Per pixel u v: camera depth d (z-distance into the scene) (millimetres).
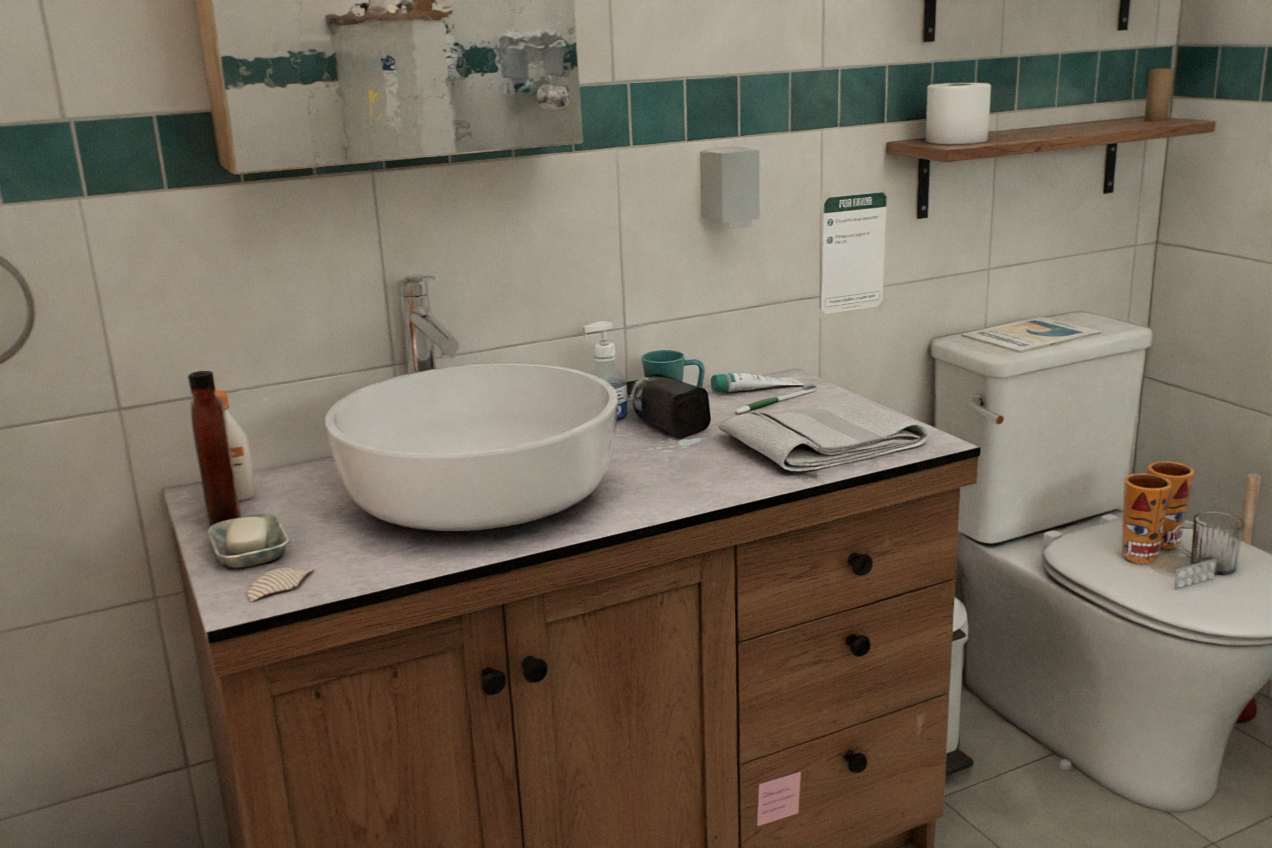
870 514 1786
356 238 1800
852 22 2081
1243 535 2360
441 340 1696
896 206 2233
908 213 2250
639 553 1581
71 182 1608
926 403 2403
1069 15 2291
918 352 2356
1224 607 1975
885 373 2333
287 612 1384
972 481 1820
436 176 1828
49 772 1816
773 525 1670
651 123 1964
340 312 1820
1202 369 2522
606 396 1683
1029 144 2113
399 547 1542
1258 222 2343
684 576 1663
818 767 1885
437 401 1815
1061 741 2334
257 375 1790
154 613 1820
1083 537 2248
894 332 2315
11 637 1736
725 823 1828
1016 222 2376
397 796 1563
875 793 1961
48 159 1588
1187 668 1998
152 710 1861
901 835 2109
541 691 1609
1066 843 2114
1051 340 2267
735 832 1843
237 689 1414
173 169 1660
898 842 2111
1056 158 2377
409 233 1834
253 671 1416
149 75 1614
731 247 2098
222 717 1443
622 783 1726
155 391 1731
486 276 1909
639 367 2082
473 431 1830
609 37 1890
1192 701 2046
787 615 1767
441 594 1466
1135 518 2100
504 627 1563
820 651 1817
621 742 1704
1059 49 2303
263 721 1440
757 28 2002
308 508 1676
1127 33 2369
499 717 1590
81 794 1848
